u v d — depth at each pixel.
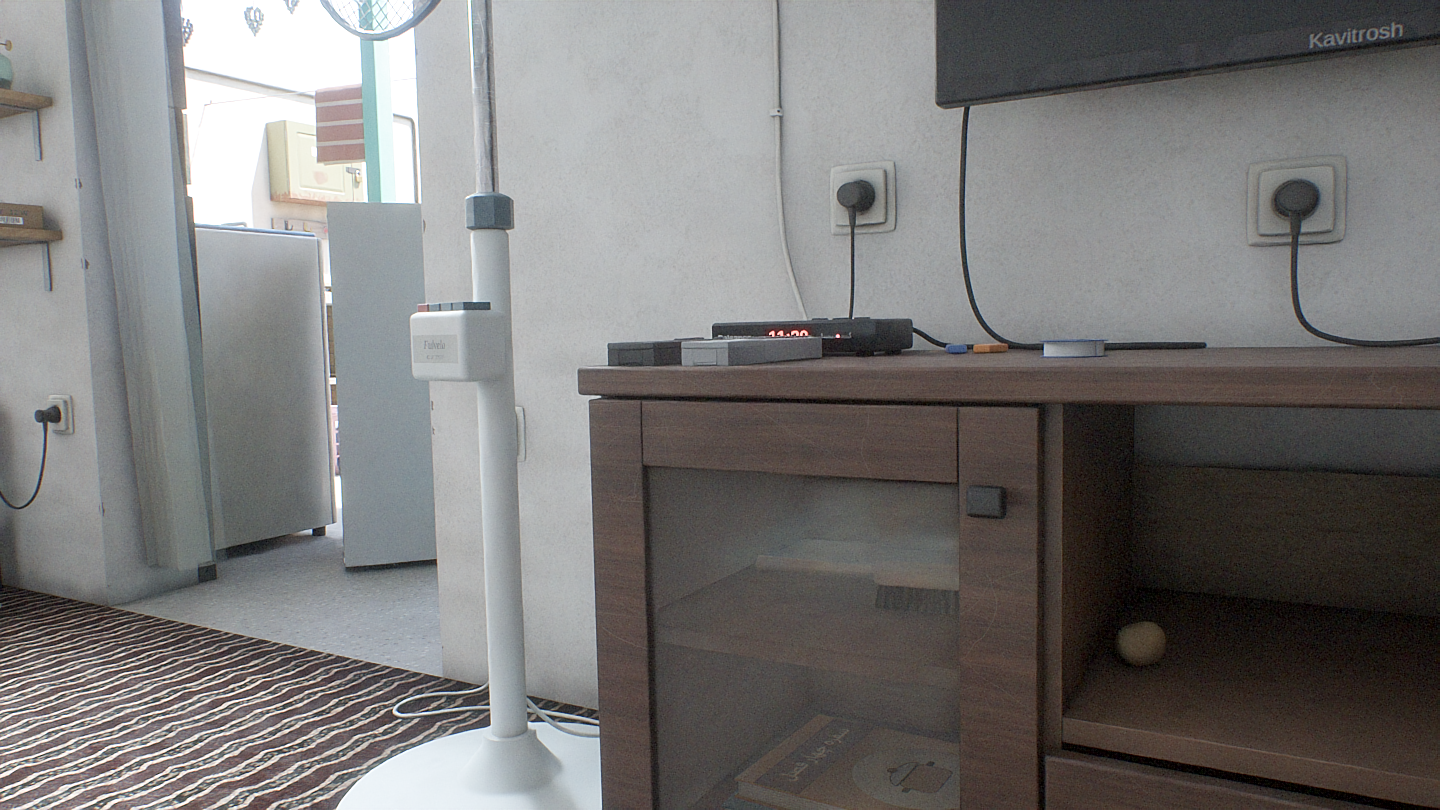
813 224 1.212
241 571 2.343
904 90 1.143
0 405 2.212
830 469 0.742
